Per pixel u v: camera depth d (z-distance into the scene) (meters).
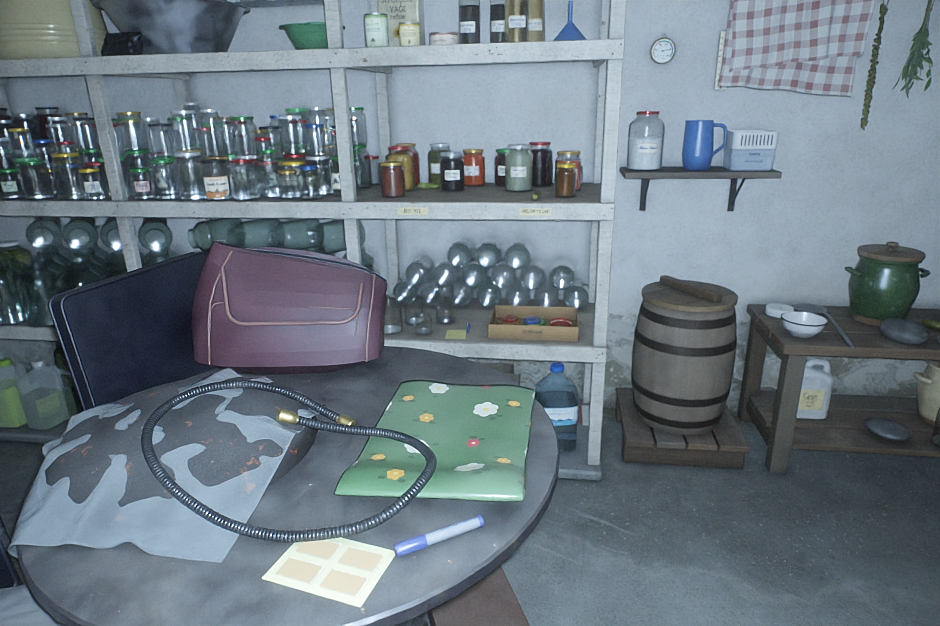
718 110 2.269
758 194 2.346
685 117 2.293
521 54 1.797
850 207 2.314
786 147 2.277
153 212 2.139
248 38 2.430
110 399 1.217
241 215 2.095
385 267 2.668
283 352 1.324
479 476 0.915
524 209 1.946
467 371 1.368
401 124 2.455
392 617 0.726
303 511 0.906
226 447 0.970
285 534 0.835
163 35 2.042
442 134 2.444
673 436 2.267
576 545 1.892
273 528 0.871
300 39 1.997
